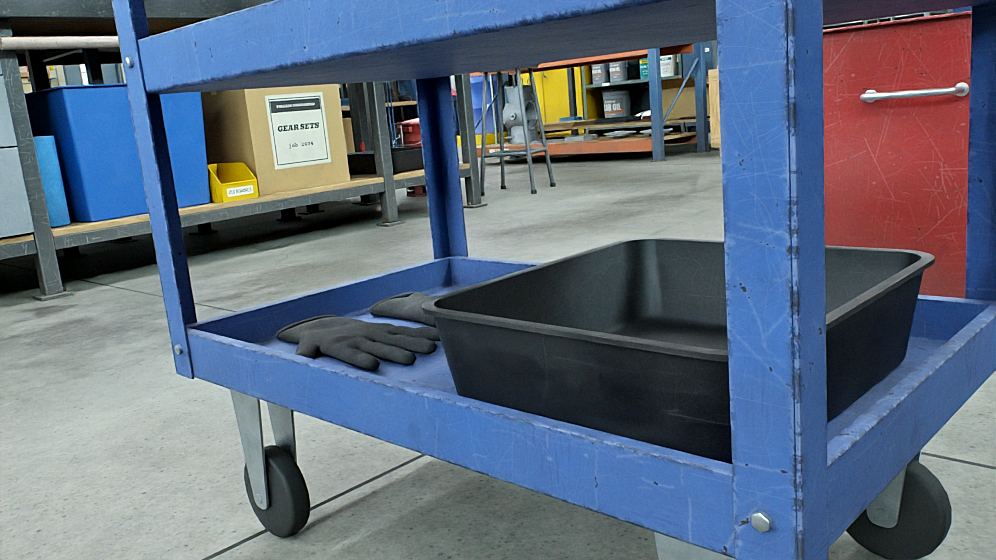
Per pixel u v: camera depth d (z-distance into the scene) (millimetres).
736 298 420
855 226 1501
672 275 875
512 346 619
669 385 529
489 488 993
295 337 941
